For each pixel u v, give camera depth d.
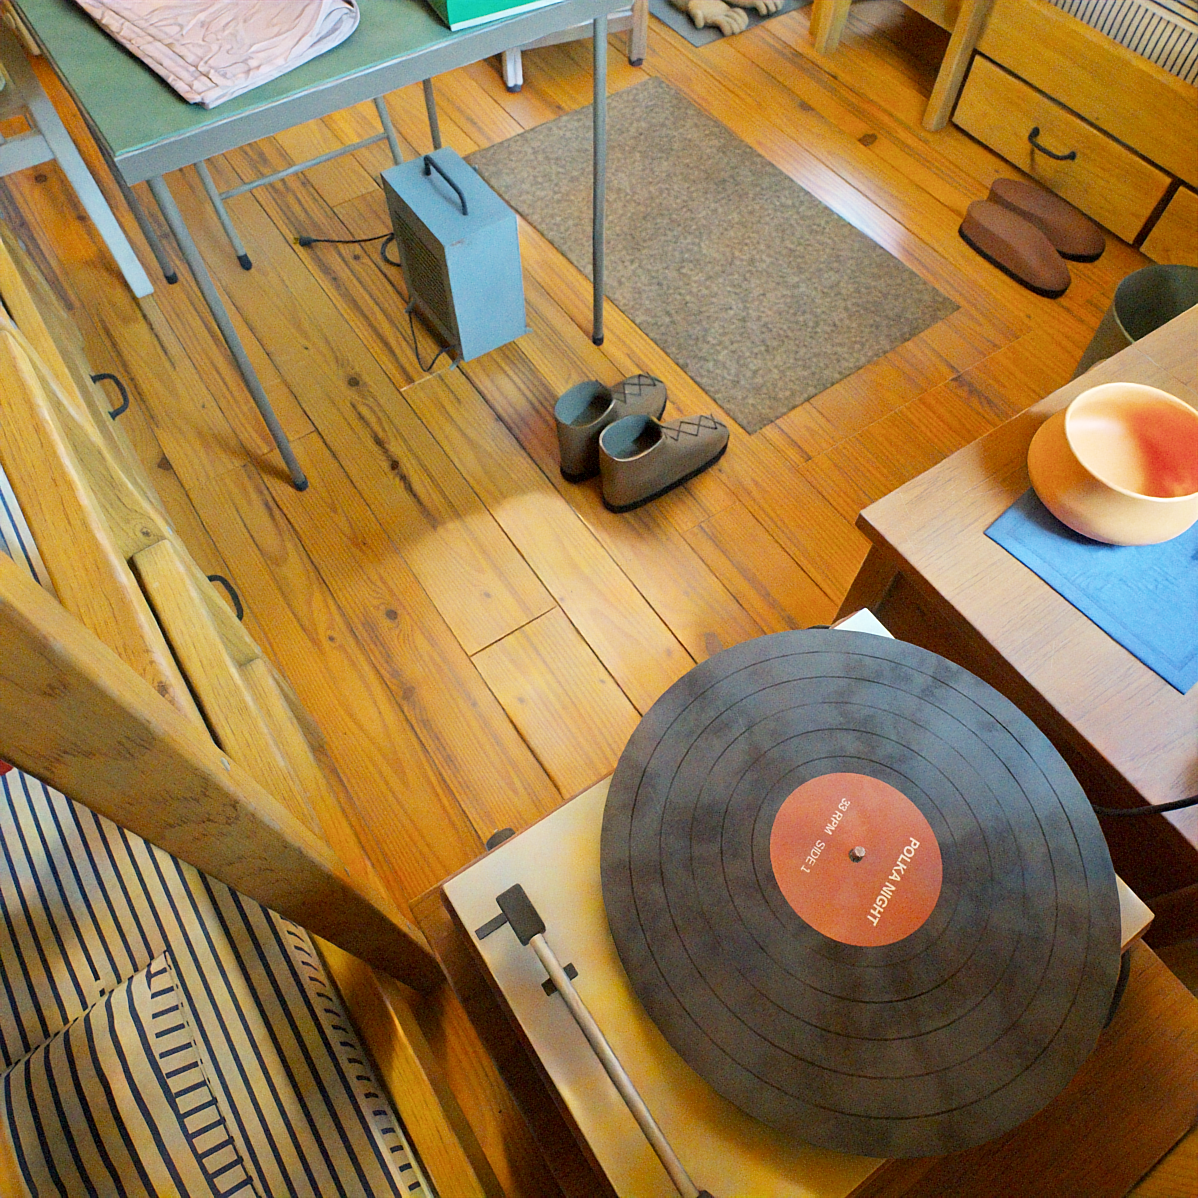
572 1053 0.474
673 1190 0.443
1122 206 1.965
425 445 1.723
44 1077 0.742
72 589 0.530
